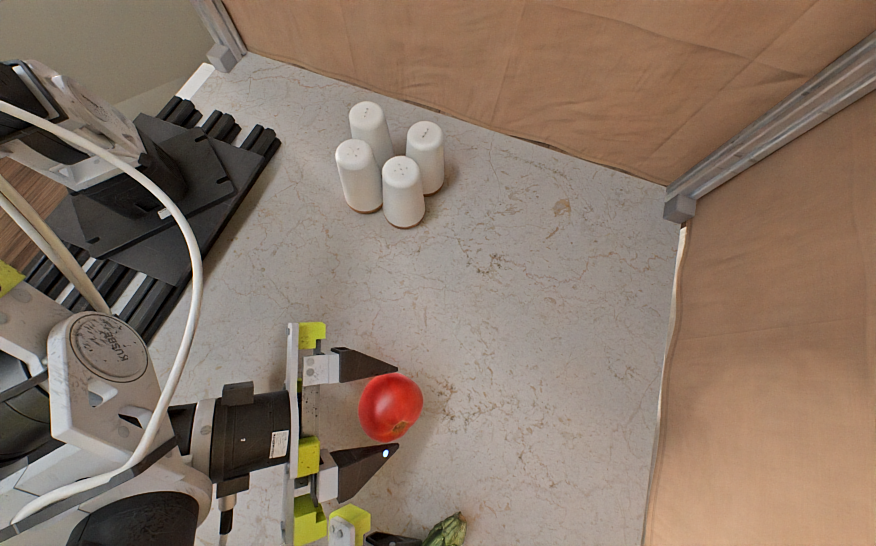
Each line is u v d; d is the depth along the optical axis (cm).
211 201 39.3
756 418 26.9
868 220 24.2
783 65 30.0
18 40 108.0
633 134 42.3
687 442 32.4
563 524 33.2
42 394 13.9
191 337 16.5
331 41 46.5
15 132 23.9
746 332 30.6
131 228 37.8
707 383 32.4
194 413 21.5
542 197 46.2
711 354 33.2
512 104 44.5
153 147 37.0
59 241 17.0
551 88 40.7
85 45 118.2
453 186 46.4
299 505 23.9
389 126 49.6
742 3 27.5
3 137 23.6
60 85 26.5
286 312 39.6
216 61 50.4
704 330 35.6
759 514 24.1
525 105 44.1
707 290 37.2
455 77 44.4
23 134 24.0
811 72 29.8
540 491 34.1
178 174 39.7
